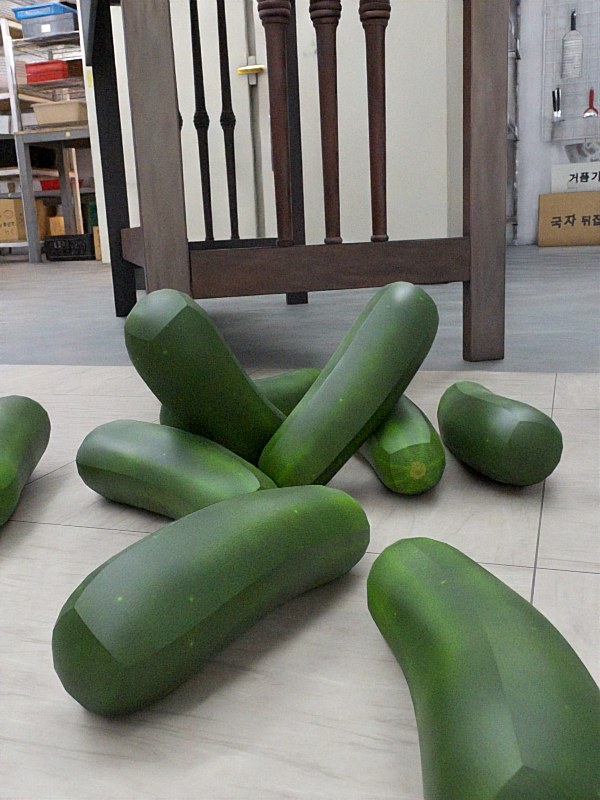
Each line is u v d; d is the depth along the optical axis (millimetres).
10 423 456
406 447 411
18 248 7891
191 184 1938
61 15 4547
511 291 1590
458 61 1836
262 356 927
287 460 414
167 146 703
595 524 382
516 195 3935
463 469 475
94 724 244
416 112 1735
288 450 415
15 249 7905
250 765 222
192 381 386
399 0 1696
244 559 262
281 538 279
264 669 270
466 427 440
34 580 348
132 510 430
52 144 5029
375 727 236
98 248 4808
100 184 2016
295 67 1440
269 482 360
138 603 235
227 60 1408
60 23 4560
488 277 812
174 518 401
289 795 210
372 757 223
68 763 226
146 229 712
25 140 4724
